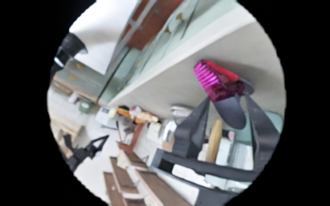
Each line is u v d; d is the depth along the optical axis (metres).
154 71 0.214
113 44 0.426
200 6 0.296
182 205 0.494
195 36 0.135
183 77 0.179
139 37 1.264
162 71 0.185
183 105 0.293
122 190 0.840
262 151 0.070
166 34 0.505
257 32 0.075
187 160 0.100
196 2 0.339
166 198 0.531
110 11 0.279
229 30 0.086
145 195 0.869
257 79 0.123
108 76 1.244
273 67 0.096
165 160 0.121
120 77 1.303
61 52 0.434
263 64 0.100
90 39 0.437
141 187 0.968
